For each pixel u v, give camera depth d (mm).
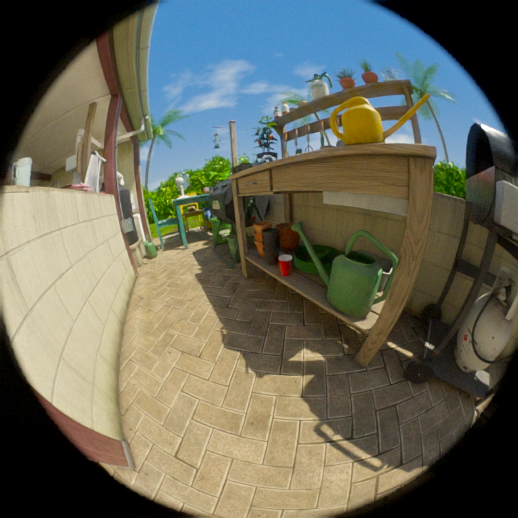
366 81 340
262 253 1145
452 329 195
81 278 387
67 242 304
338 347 602
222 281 1260
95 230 611
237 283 1222
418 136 343
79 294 339
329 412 324
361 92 411
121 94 569
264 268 998
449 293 402
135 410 248
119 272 921
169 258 1838
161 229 4074
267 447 227
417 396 211
